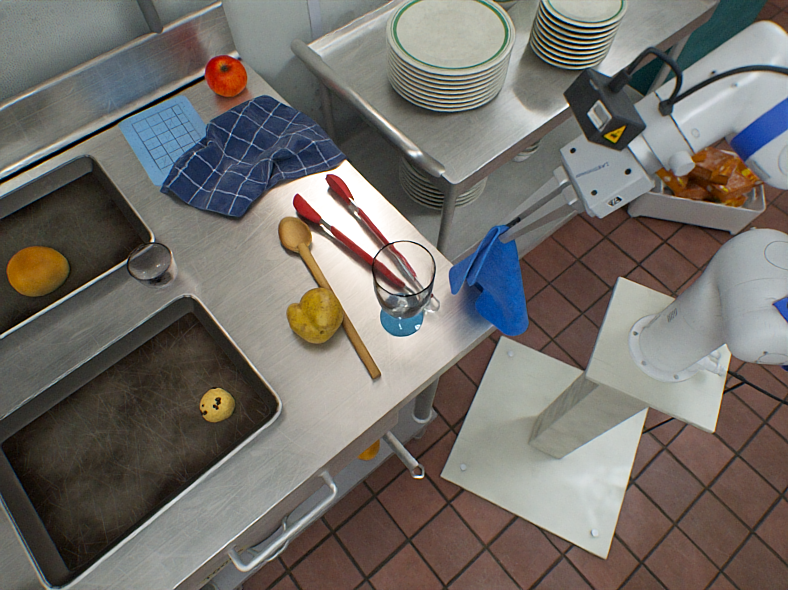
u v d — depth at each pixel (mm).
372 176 1401
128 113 961
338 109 1410
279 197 877
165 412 711
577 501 1496
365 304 788
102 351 727
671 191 1927
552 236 1918
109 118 951
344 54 1152
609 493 1506
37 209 861
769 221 1952
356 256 825
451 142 1038
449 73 972
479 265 634
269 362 745
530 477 1525
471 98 1034
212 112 963
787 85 449
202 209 859
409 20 1051
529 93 1101
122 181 890
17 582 620
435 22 1054
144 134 935
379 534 1467
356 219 857
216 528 648
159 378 732
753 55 451
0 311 778
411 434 1334
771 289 618
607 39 1079
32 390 725
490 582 1415
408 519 1484
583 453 1557
